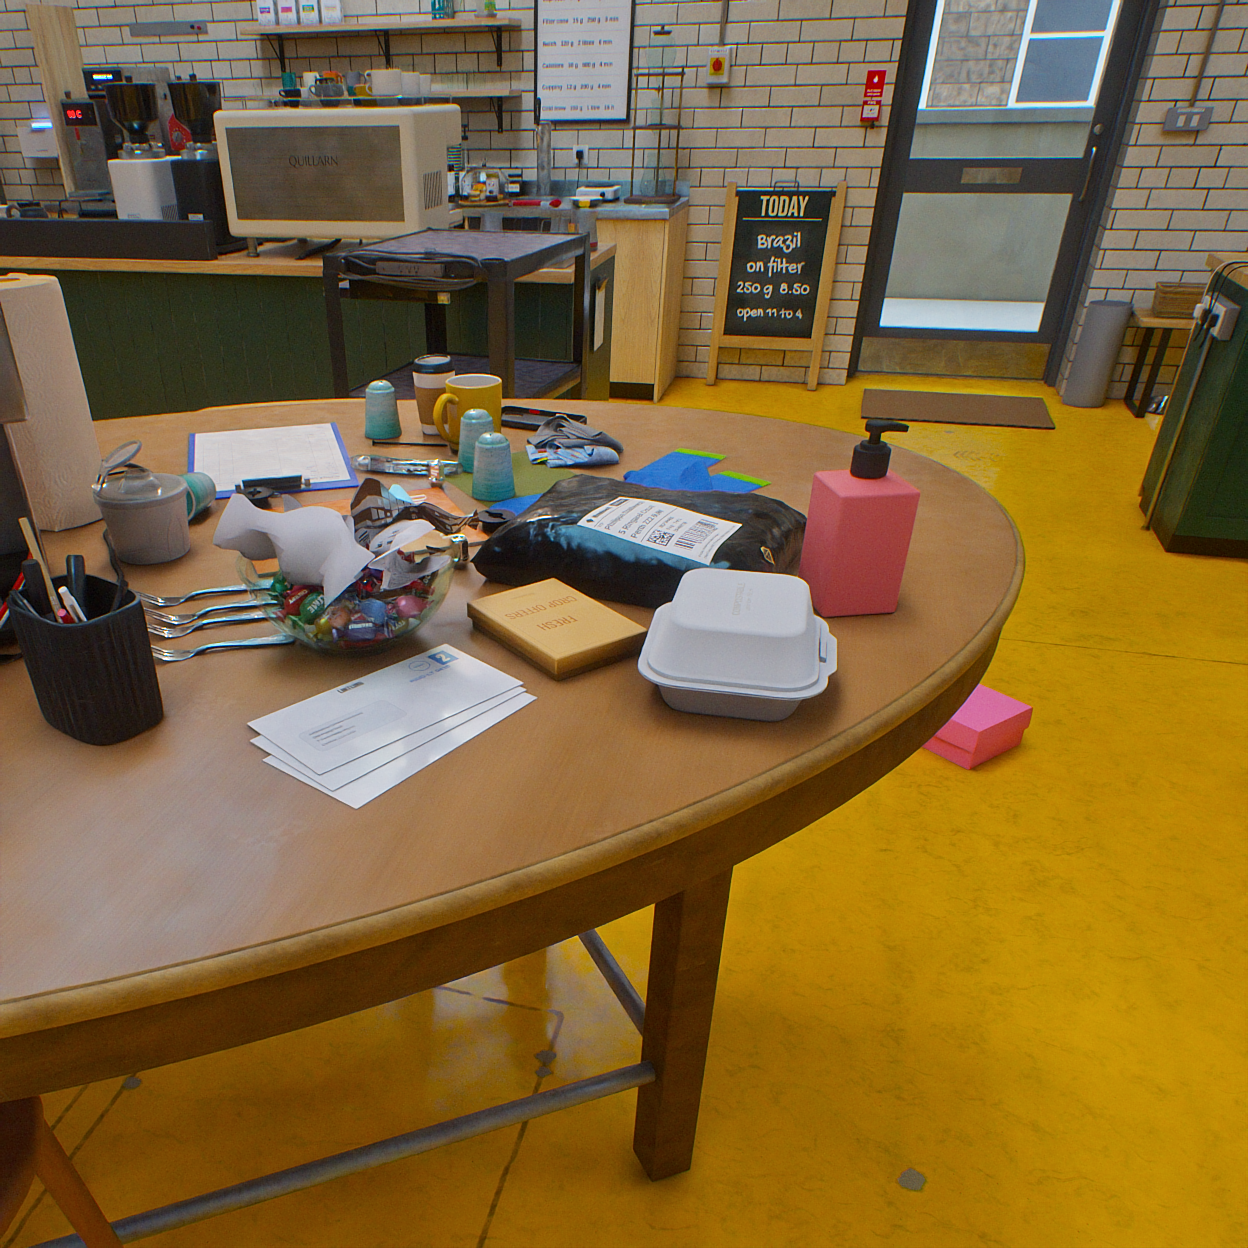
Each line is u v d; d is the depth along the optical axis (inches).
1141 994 77.78
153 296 159.55
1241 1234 61.67
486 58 217.76
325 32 220.07
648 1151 63.93
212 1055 74.63
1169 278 203.85
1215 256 143.79
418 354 152.29
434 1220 63.46
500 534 44.12
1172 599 135.25
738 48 204.29
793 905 86.88
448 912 27.70
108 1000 25.14
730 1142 67.68
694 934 53.40
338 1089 71.88
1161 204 198.07
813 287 219.14
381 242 125.69
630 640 38.30
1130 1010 76.48
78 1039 25.87
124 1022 26.00
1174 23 184.00
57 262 159.67
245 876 28.54
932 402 216.26
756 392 227.81
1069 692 115.62
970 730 101.27
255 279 153.41
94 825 30.66
